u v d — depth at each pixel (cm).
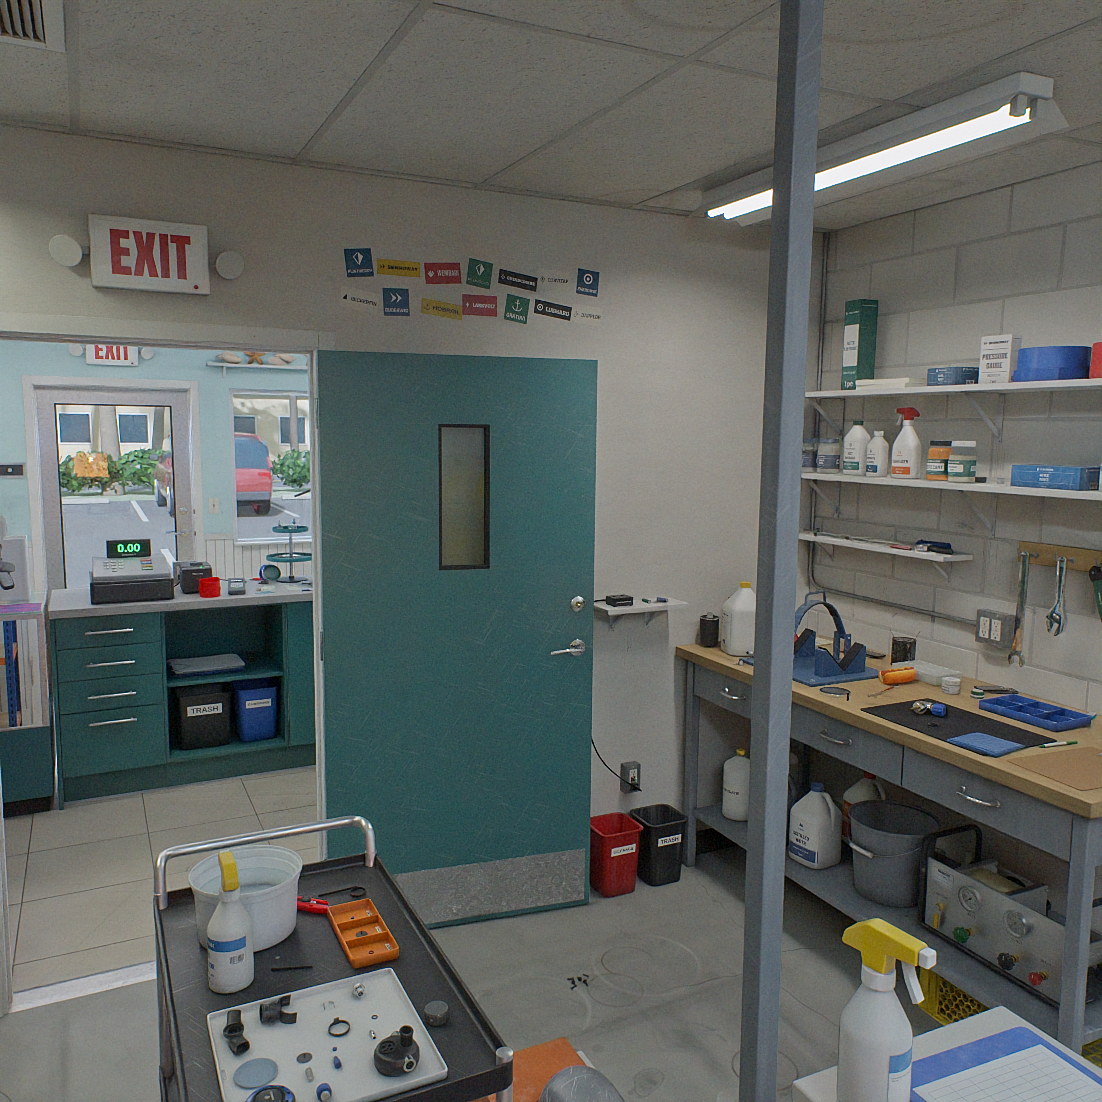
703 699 393.7
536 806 345.5
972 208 329.2
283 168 296.9
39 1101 254.0
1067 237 298.6
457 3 184.0
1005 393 320.5
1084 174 292.8
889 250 363.1
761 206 310.7
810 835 333.9
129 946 327.9
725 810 377.7
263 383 696.2
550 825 348.2
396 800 328.7
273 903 170.5
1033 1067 109.7
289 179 298.0
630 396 361.3
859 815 328.0
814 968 318.1
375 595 317.5
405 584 320.2
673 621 382.4
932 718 288.0
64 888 368.3
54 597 458.5
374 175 308.5
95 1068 266.6
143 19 193.8
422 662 325.4
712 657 363.1
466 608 327.9
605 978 310.6
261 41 203.5
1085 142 268.9
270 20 193.0
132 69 221.0
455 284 325.7
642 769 384.3
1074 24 192.4
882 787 347.7
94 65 219.1
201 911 169.9
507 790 341.2
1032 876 320.4
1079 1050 239.2
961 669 341.9
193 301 290.0
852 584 388.6
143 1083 260.6
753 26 193.2
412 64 214.9
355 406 307.8
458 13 187.8
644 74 219.3
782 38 122.5
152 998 298.5
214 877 181.1
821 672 330.4
